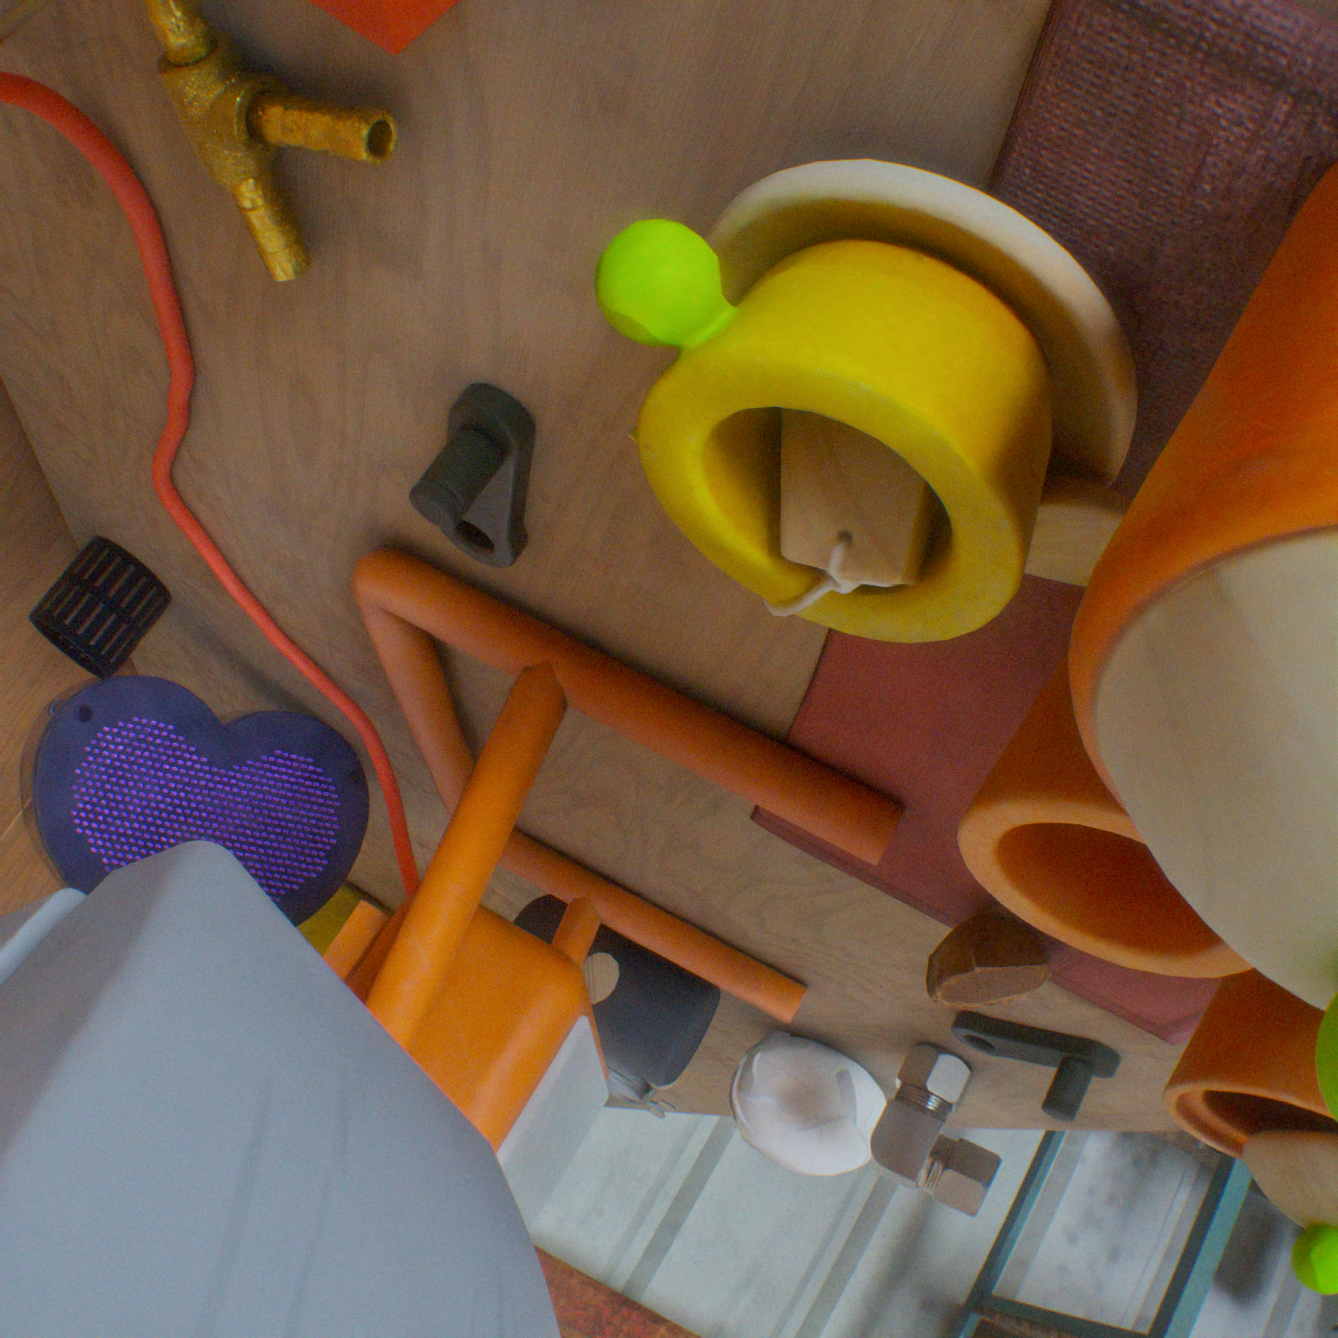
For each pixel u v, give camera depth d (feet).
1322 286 0.297
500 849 1.016
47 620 1.640
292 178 0.750
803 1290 6.351
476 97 0.609
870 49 0.470
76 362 1.208
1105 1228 6.726
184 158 0.791
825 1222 6.413
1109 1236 6.714
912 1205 6.546
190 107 0.656
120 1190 0.262
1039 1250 6.600
